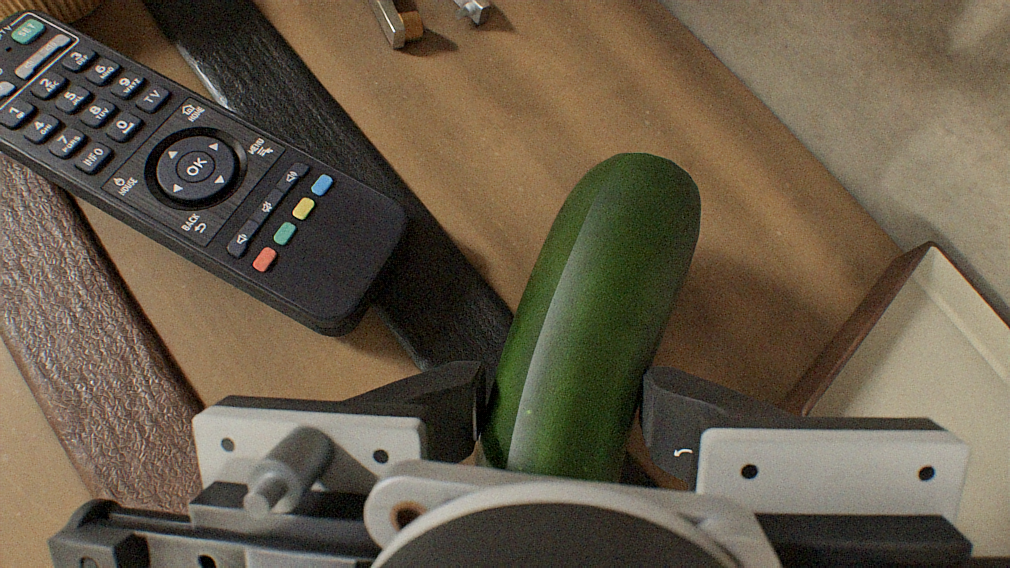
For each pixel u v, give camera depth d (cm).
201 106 17.9
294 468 8.2
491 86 23.6
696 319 21.5
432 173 21.4
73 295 16.6
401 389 13.9
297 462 8.3
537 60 24.8
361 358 18.1
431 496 7.3
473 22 24.9
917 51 20.7
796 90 25.6
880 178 24.8
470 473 7.5
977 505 20.7
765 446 8.5
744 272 22.8
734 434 8.7
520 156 22.6
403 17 22.5
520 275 20.5
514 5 25.9
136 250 17.8
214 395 16.7
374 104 22.0
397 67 23.0
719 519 6.8
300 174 17.7
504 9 25.6
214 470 9.7
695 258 22.6
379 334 18.6
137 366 16.3
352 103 21.8
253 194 17.2
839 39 22.8
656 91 25.7
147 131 17.2
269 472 8.1
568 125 23.7
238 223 16.7
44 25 17.9
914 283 24.4
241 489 9.5
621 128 24.3
